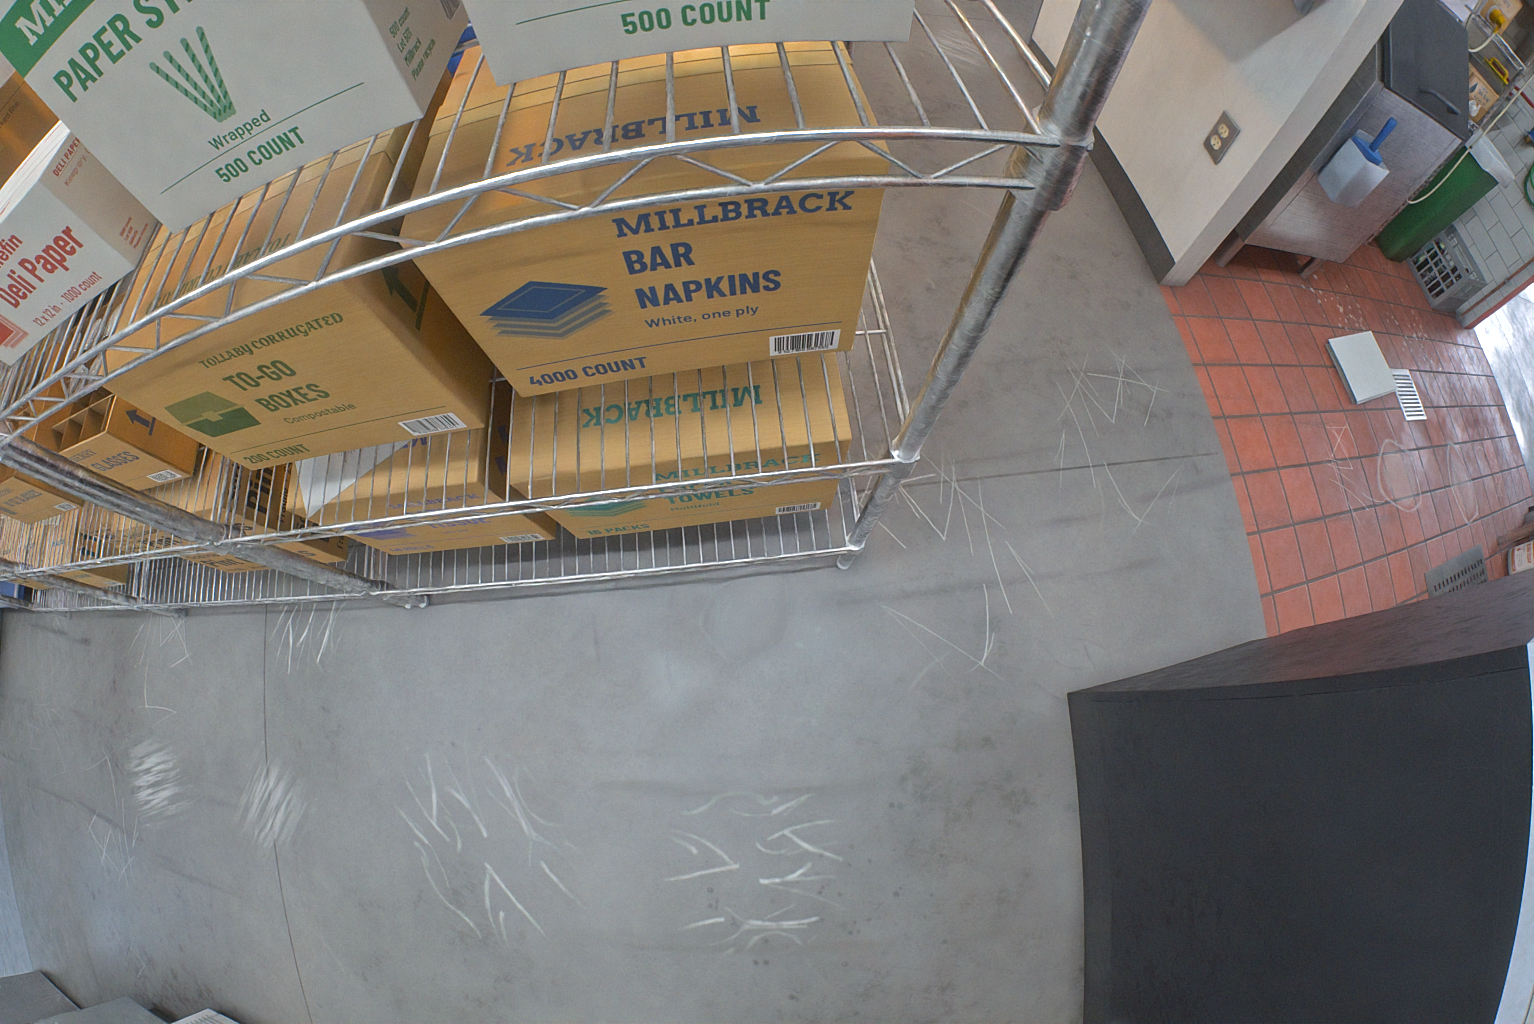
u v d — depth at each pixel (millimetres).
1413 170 727
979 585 1078
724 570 1101
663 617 1078
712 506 855
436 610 1088
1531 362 1274
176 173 177
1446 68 444
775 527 1123
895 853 936
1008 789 961
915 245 1320
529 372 547
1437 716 249
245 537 556
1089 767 910
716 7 196
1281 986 350
